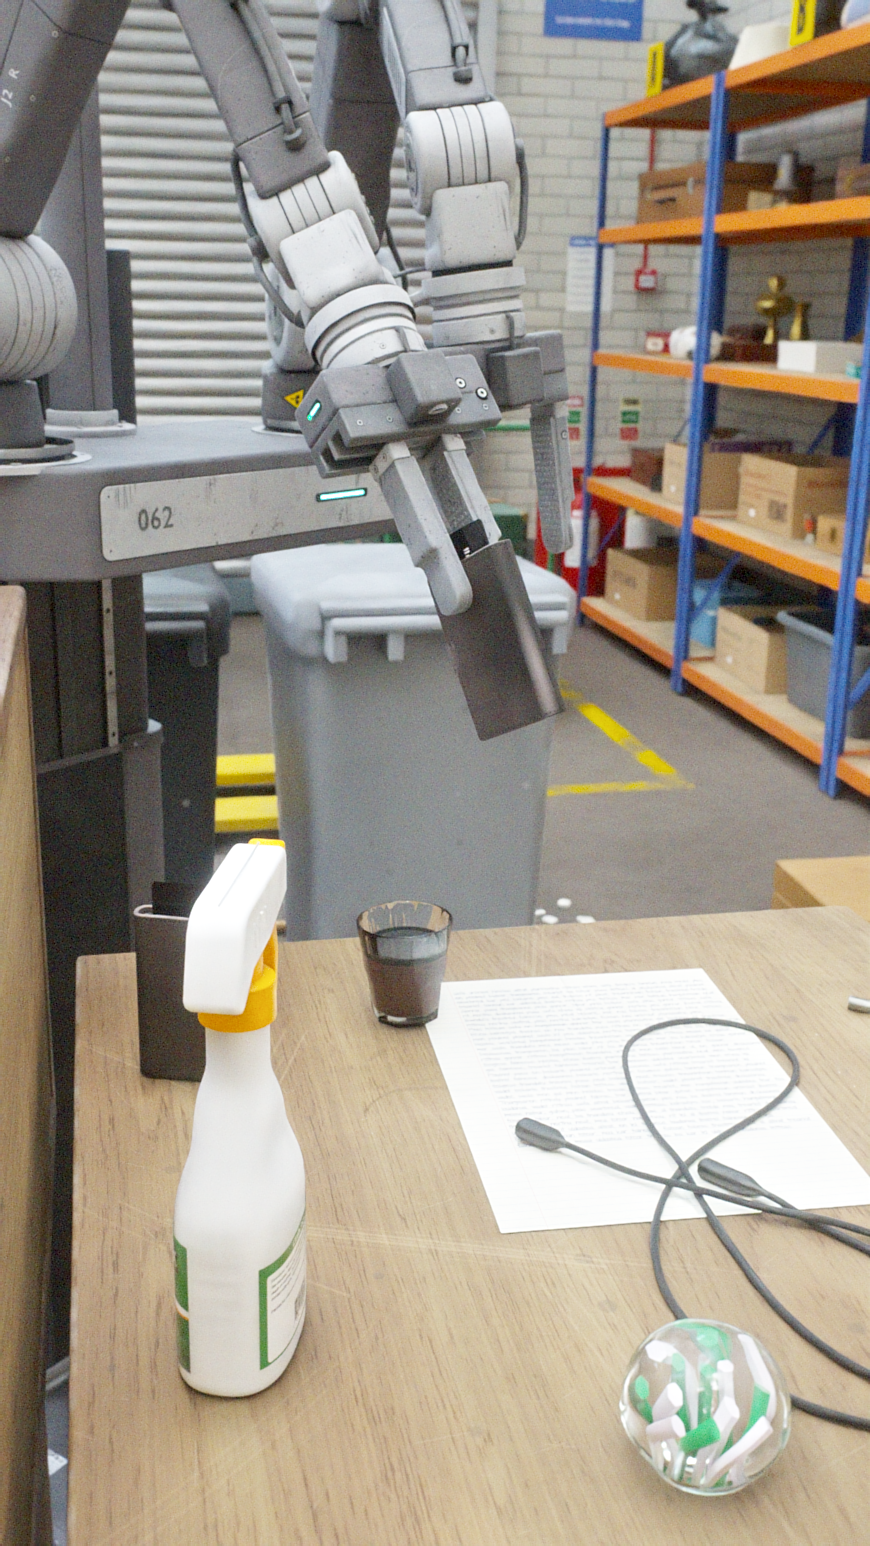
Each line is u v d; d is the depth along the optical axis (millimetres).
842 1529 599
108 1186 816
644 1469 627
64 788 1429
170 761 2438
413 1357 689
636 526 6670
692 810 4162
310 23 5954
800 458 5112
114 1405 656
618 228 5796
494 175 1001
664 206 5519
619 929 1162
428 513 901
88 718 1442
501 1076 937
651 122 5947
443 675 2489
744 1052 973
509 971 1086
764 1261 763
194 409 6288
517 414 6636
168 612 2306
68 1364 1585
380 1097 911
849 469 4737
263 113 927
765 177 5230
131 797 1499
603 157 5961
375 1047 972
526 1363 687
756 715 4761
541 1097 913
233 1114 642
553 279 6497
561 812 4124
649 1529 596
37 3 962
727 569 5317
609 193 6442
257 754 4590
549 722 2570
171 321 6180
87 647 1424
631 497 5783
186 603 2347
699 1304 730
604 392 6688
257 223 937
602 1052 969
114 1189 813
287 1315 667
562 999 1042
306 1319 713
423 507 901
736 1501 611
